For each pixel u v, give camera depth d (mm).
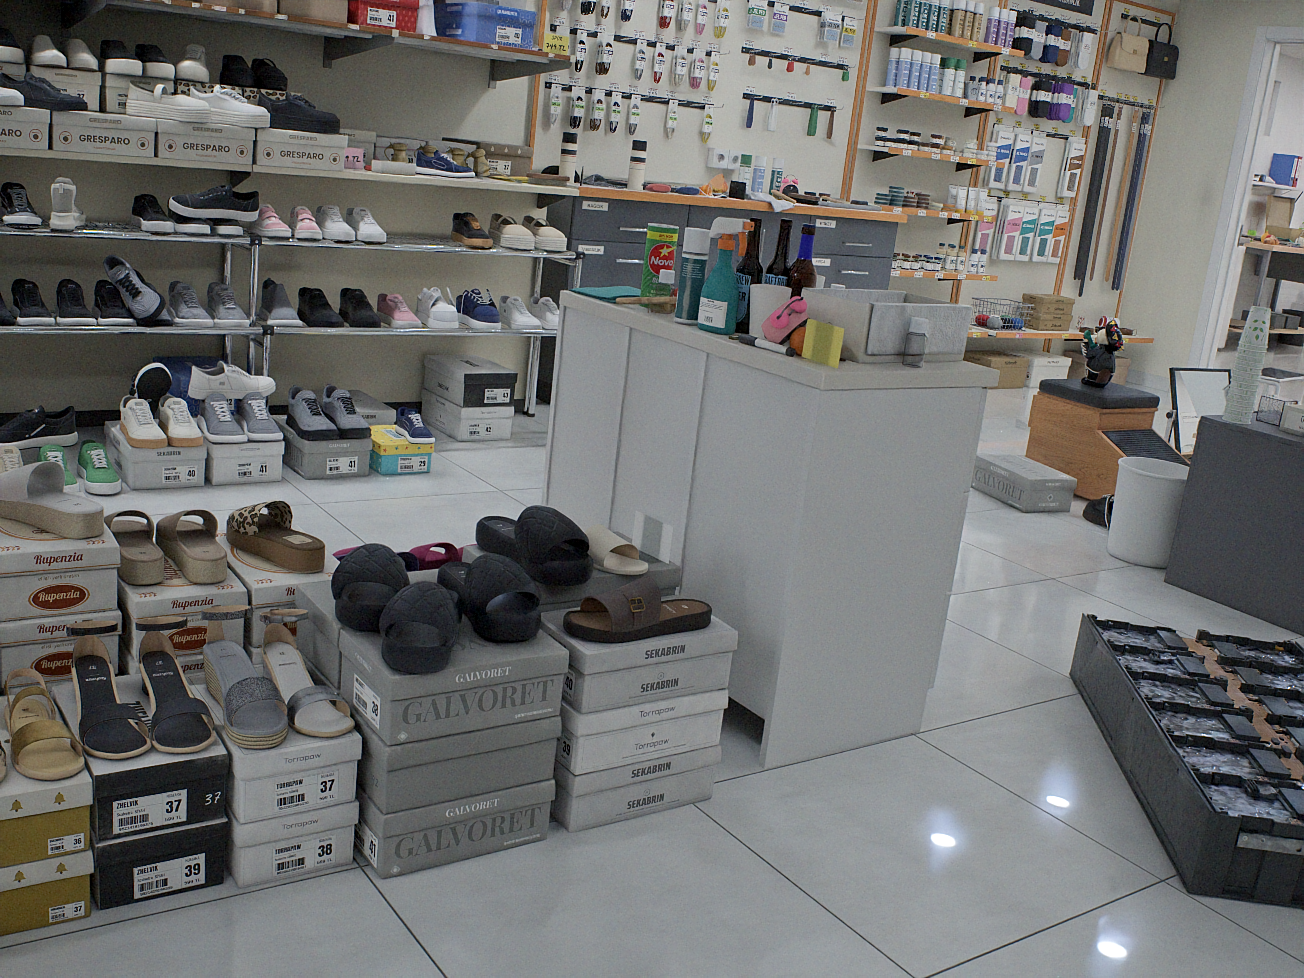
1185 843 2187
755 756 2474
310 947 1758
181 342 4313
